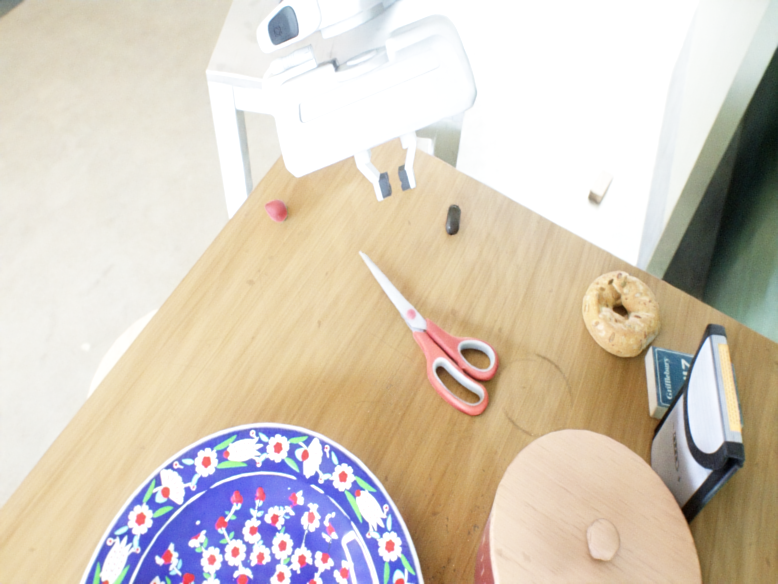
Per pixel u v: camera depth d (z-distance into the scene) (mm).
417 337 710
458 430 666
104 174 1850
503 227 813
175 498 579
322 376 689
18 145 1889
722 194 1958
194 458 597
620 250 1818
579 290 769
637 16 2421
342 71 600
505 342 725
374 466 640
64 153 1883
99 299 1630
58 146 1896
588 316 727
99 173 1851
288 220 798
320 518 588
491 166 1961
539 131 2055
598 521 500
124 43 2159
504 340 726
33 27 2174
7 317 1587
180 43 2176
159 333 704
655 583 502
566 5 2429
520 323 739
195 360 690
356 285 753
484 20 2348
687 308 765
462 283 764
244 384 678
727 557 614
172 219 1779
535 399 690
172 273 1685
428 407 677
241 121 1014
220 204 1817
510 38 2301
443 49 593
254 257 765
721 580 603
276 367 691
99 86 2041
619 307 759
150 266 1693
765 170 1560
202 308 724
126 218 1771
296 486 595
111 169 1861
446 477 639
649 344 735
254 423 656
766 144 1659
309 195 822
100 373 1015
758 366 728
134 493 576
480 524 617
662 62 2281
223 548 576
